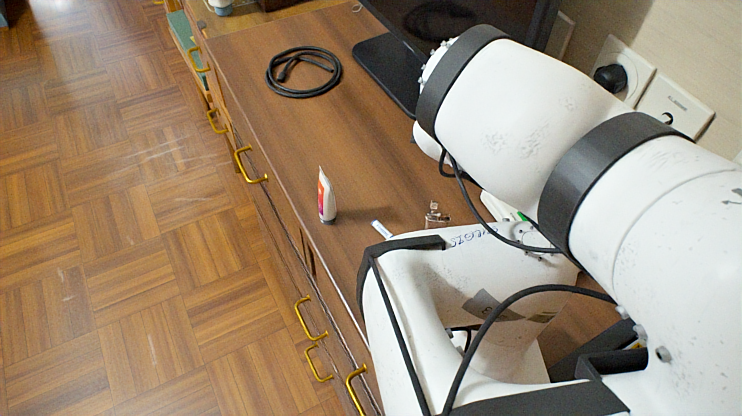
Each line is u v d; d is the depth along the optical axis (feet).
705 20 1.840
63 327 4.738
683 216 0.625
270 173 2.798
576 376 0.807
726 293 0.550
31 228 5.383
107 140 6.169
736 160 1.901
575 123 0.816
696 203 0.626
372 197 2.513
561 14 2.407
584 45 2.379
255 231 5.433
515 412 0.676
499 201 2.379
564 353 2.059
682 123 2.040
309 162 2.640
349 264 2.281
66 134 6.211
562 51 2.483
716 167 0.671
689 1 1.867
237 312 4.871
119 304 4.890
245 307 4.904
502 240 1.177
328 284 2.416
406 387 0.797
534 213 0.927
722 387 0.573
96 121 6.358
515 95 0.839
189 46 4.974
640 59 2.112
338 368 3.273
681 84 2.014
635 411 0.674
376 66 3.063
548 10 1.952
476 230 1.300
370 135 2.769
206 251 5.269
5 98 6.563
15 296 4.912
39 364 4.527
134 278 5.061
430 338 0.859
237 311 4.878
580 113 0.819
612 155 0.763
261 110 2.865
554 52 2.526
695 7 1.855
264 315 4.860
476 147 0.891
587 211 0.770
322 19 3.407
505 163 0.853
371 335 1.052
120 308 4.865
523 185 0.866
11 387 4.402
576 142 0.805
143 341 4.676
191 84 6.821
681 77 2.003
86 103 6.547
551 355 2.053
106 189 5.720
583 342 2.089
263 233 4.613
